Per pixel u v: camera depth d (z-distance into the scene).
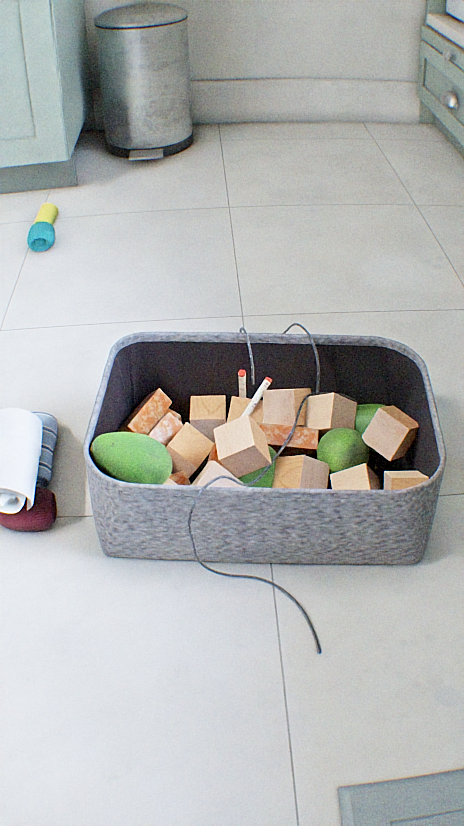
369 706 0.737
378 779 0.669
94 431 0.875
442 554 0.891
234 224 1.563
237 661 0.789
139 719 0.733
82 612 0.841
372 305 1.315
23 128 1.571
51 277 1.419
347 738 0.709
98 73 1.964
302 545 0.847
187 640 0.811
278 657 0.791
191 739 0.715
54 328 1.284
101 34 1.666
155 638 0.814
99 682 0.768
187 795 0.664
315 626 0.821
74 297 1.359
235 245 1.491
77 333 1.269
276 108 2.059
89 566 0.893
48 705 0.744
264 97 2.033
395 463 1.007
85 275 1.418
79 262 1.459
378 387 1.028
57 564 0.895
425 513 0.808
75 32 1.686
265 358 1.010
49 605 0.848
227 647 0.803
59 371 1.190
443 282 1.376
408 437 0.906
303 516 0.805
